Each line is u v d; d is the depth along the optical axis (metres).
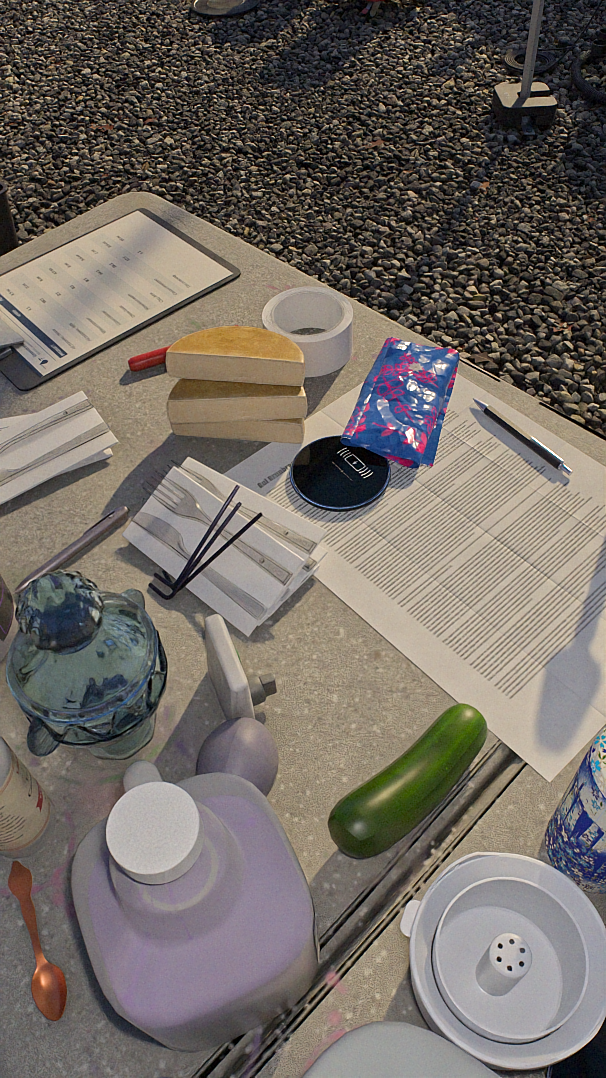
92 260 1.065
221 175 2.671
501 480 0.802
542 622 0.701
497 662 0.679
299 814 0.610
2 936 0.565
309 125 2.869
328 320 0.944
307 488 0.797
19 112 3.061
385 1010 0.526
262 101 2.980
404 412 0.829
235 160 2.729
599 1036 0.504
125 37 3.441
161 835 0.374
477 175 2.608
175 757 0.642
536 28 2.582
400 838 0.570
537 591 0.721
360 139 2.789
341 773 0.628
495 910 0.549
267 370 0.810
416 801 0.568
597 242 2.350
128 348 0.955
